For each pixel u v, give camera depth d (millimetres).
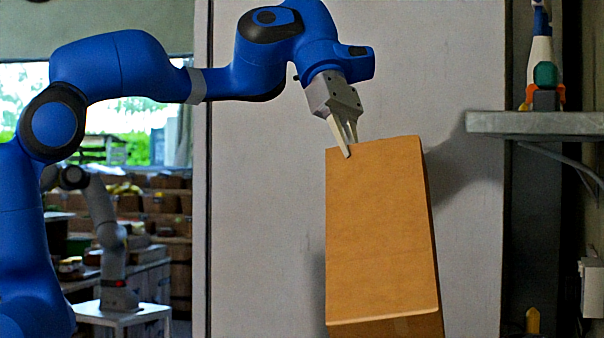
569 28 3245
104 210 4241
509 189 2523
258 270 2239
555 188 2755
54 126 1402
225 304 2262
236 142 2246
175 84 1584
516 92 2778
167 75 1552
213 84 1641
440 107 2123
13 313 1388
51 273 1492
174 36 8092
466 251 2115
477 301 2111
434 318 1259
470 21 2101
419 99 2134
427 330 1279
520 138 1097
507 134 1018
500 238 2095
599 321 1606
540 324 2774
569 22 3239
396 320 1263
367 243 1356
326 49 1564
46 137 1402
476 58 2100
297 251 2214
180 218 7454
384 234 1359
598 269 1523
